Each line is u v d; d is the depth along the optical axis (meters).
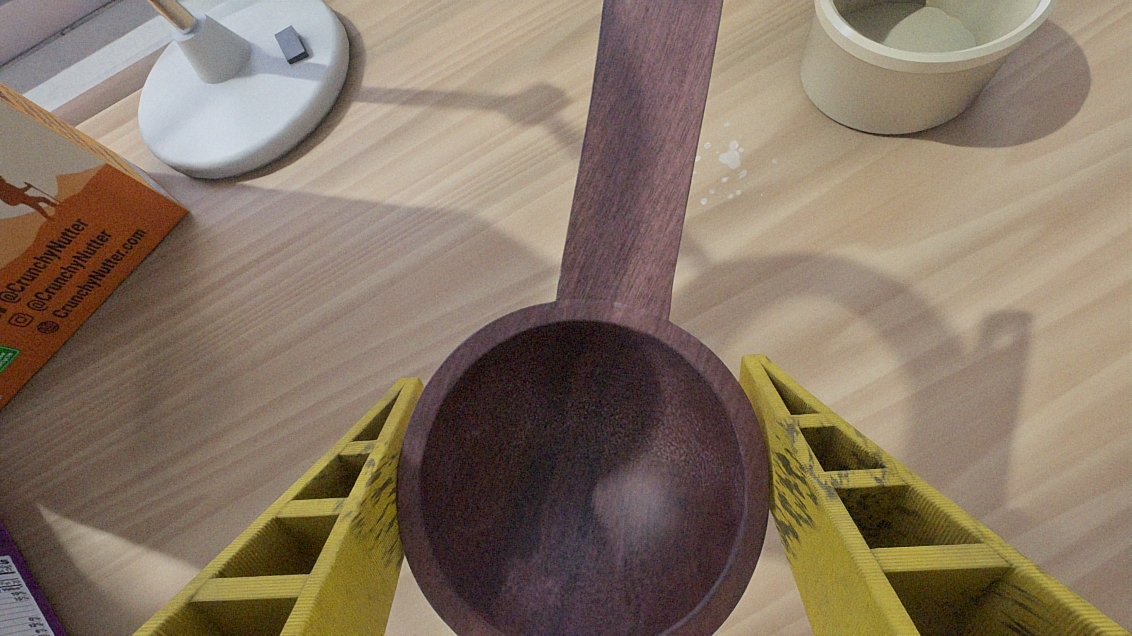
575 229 0.082
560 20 0.312
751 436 0.079
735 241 0.240
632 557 0.091
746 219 0.243
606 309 0.081
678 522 0.090
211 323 0.287
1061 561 0.176
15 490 0.276
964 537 0.057
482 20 0.326
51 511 0.267
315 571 0.059
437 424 0.082
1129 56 0.231
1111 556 0.174
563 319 0.081
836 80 0.231
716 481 0.086
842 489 0.063
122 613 0.240
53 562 0.256
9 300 0.272
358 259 0.282
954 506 0.059
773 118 0.258
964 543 0.057
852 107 0.235
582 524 0.097
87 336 0.303
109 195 0.282
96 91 0.377
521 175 0.278
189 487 0.255
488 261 0.264
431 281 0.267
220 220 0.313
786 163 0.248
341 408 0.253
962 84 0.211
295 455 0.249
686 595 0.080
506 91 0.301
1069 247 0.209
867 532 0.069
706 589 0.078
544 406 0.099
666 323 0.081
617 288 0.081
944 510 0.059
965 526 0.057
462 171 0.288
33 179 0.253
